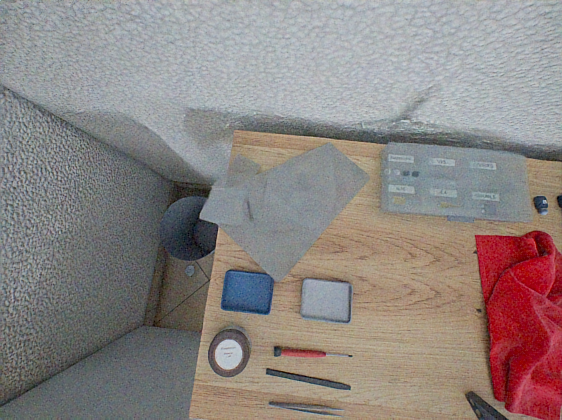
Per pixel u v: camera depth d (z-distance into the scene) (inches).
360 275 15.90
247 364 14.84
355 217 16.67
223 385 14.61
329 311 15.34
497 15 8.87
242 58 12.37
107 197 28.80
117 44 12.33
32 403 19.93
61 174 22.70
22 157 19.26
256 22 10.24
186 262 44.23
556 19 8.78
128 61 13.52
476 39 9.91
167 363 28.20
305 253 16.19
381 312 15.43
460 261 16.07
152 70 14.06
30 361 21.60
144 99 17.33
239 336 14.11
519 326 14.47
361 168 17.39
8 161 18.33
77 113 20.75
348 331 15.21
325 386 14.46
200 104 17.18
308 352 14.63
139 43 12.11
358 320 15.34
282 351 14.65
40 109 20.23
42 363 22.75
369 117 16.50
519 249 15.82
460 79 12.18
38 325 21.99
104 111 19.84
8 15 11.25
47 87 17.12
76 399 20.92
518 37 9.63
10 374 20.03
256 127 19.76
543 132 16.02
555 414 14.14
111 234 30.11
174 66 13.52
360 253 16.18
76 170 24.25
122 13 10.50
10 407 19.26
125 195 31.94
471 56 10.75
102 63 13.92
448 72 11.81
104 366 26.23
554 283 15.70
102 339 30.44
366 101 14.79
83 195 25.39
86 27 11.46
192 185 44.55
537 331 13.78
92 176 26.29
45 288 22.29
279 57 12.03
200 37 11.33
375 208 16.80
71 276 24.95
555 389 13.87
